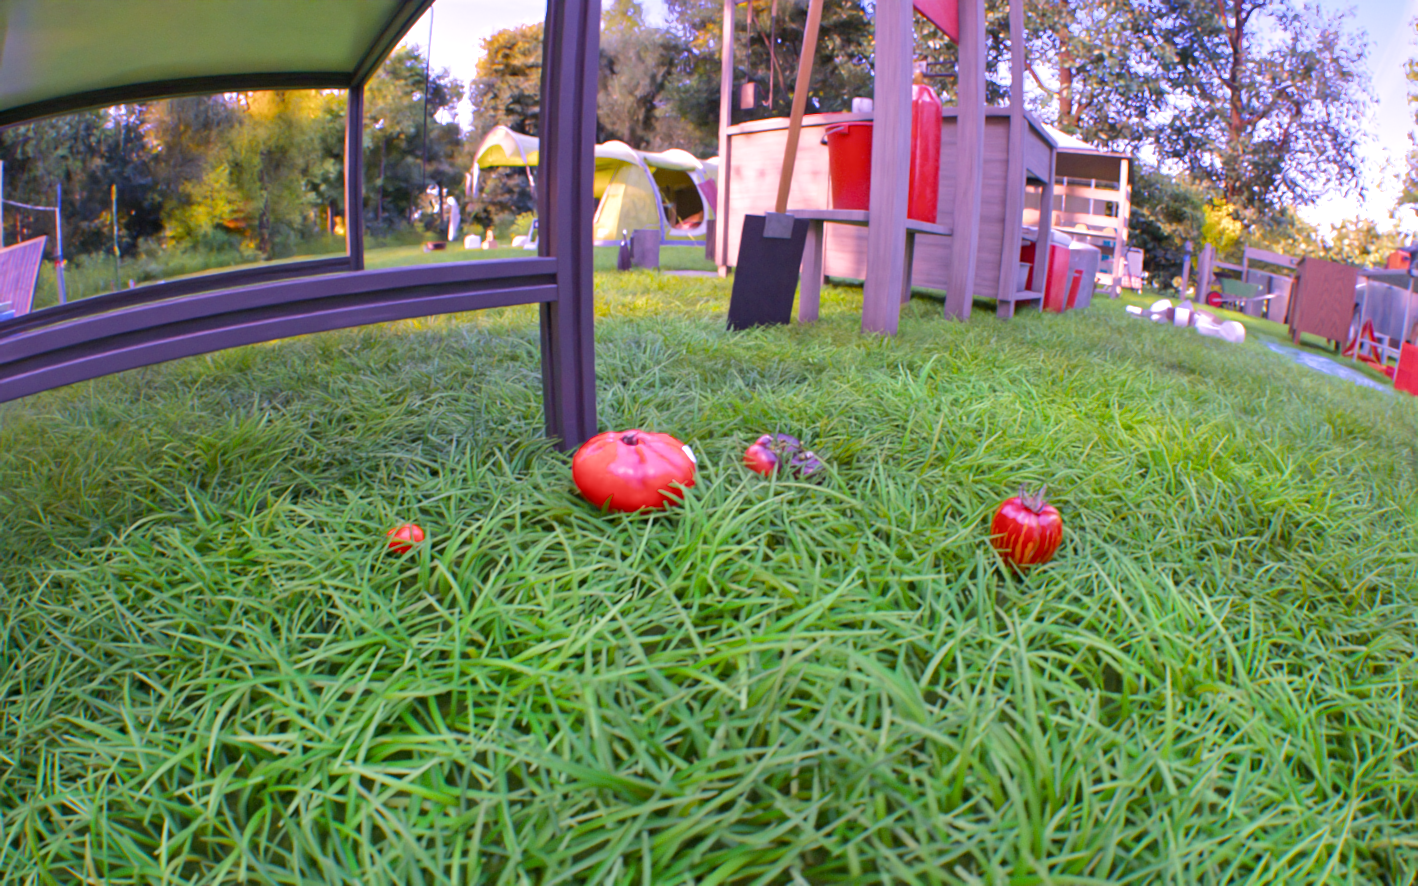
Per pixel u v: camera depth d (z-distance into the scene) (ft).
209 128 55.229
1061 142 20.314
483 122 150.897
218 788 0.457
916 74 4.991
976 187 5.084
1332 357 8.432
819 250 4.653
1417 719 0.420
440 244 26.988
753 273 4.181
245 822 0.500
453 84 133.145
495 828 0.597
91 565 0.832
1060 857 0.487
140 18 1.506
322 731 0.662
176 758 0.476
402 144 120.774
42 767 0.312
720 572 1.257
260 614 0.919
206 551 1.057
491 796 0.652
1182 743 0.630
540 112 1.568
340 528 1.195
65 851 0.233
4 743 0.293
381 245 112.925
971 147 4.960
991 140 5.602
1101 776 0.634
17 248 3.423
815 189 7.515
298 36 2.635
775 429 2.114
